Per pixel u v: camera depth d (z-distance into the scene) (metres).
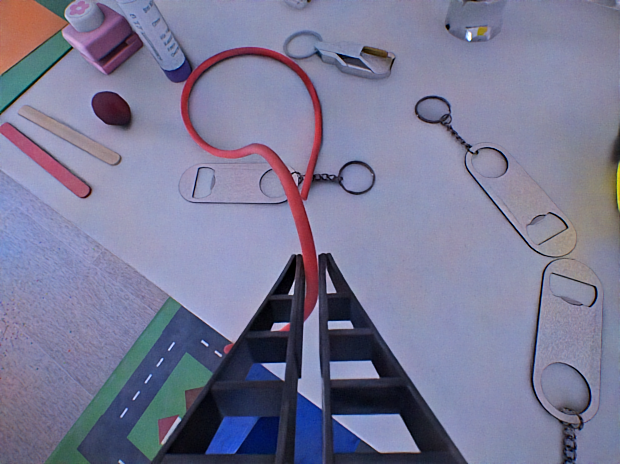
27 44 0.243
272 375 0.820
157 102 0.214
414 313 0.152
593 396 0.132
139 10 0.168
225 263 0.169
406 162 0.183
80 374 0.873
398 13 0.228
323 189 0.181
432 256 0.162
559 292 0.151
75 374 0.874
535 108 0.189
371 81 0.207
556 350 0.140
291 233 0.172
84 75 0.229
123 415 0.824
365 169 0.183
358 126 0.194
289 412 0.058
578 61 0.199
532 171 0.175
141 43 0.232
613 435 0.129
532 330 0.146
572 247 0.157
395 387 0.061
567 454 0.128
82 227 0.184
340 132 0.194
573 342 0.141
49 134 0.211
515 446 0.130
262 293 0.162
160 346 0.880
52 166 0.199
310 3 0.239
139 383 0.849
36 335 0.923
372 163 0.184
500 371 0.141
